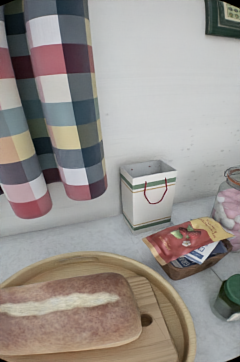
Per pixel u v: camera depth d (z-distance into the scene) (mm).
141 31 335
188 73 404
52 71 242
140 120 439
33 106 348
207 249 361
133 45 347
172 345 248
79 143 308
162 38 351
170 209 493
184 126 476
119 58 355
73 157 320
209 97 448
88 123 299
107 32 324
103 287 239
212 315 315
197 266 344
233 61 410
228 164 590
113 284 244
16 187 294
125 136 452
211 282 376
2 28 197
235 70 424
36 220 522
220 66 410
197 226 382
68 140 302
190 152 526
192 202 625
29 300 224
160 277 349
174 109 444
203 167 570
